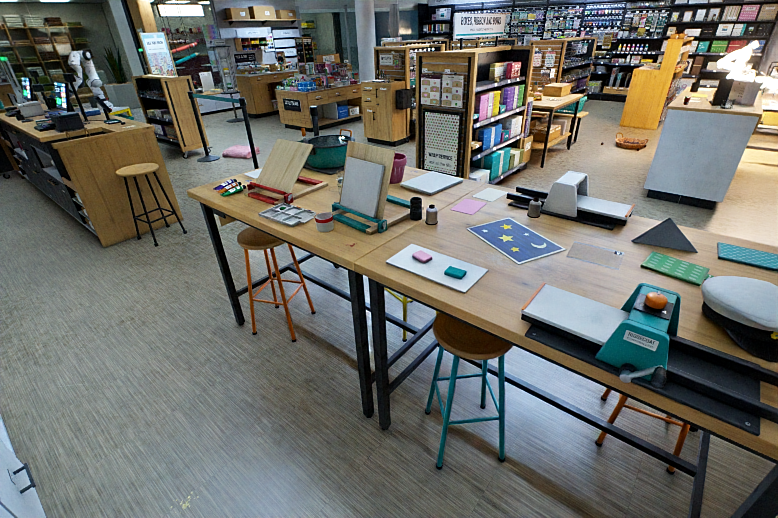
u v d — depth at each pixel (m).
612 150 5.504
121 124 3.471
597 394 1.880
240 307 2.364
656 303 0.807
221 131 7.420
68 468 1.627
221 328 2.395
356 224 1.503
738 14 7.439
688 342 0.871
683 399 0.770
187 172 5.212
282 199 1.755
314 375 2.043
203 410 1.870
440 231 1.469
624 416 1.768
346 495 1.505
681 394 0.780
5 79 6.274
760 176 4.432
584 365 0.881
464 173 3.729
